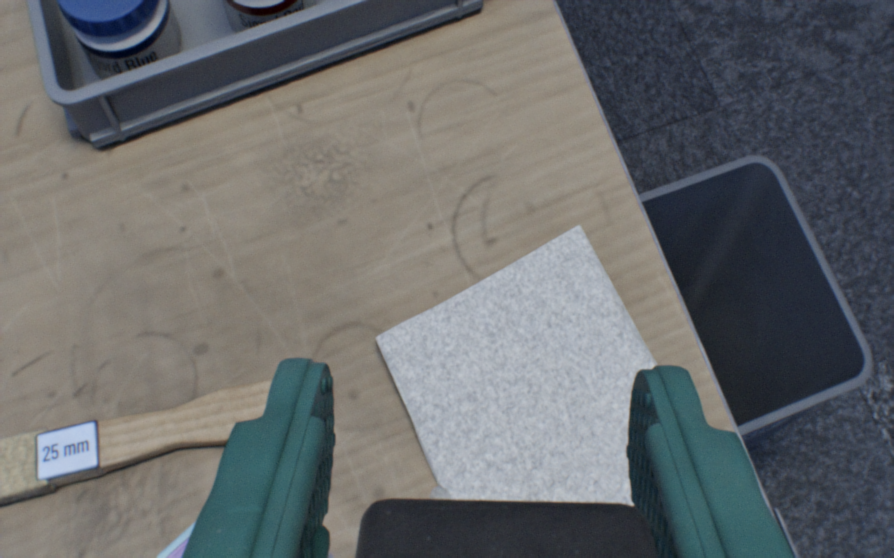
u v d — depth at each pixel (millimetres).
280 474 148
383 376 501
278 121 565
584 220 543
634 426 187
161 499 471
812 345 1128
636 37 1724
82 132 544
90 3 511
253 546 133
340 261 528
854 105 1674
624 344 497
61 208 537
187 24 588
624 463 471
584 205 547
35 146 554
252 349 505
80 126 538
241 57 544
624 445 475
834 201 1592
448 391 484
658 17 1744
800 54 1717
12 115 562
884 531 1366
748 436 1099
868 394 1452
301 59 567
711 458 152
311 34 554
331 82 578
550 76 584
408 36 594
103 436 470
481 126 567
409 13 578
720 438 158
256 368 501
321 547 167
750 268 1230
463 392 485
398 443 486
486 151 560
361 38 575
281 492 144
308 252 530
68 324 508
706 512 141
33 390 493
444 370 489
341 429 488
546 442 474
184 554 131
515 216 542
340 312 515
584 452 473
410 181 550
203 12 592
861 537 1362
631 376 489
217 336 508
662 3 1758
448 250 532
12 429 484
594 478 468
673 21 1741
